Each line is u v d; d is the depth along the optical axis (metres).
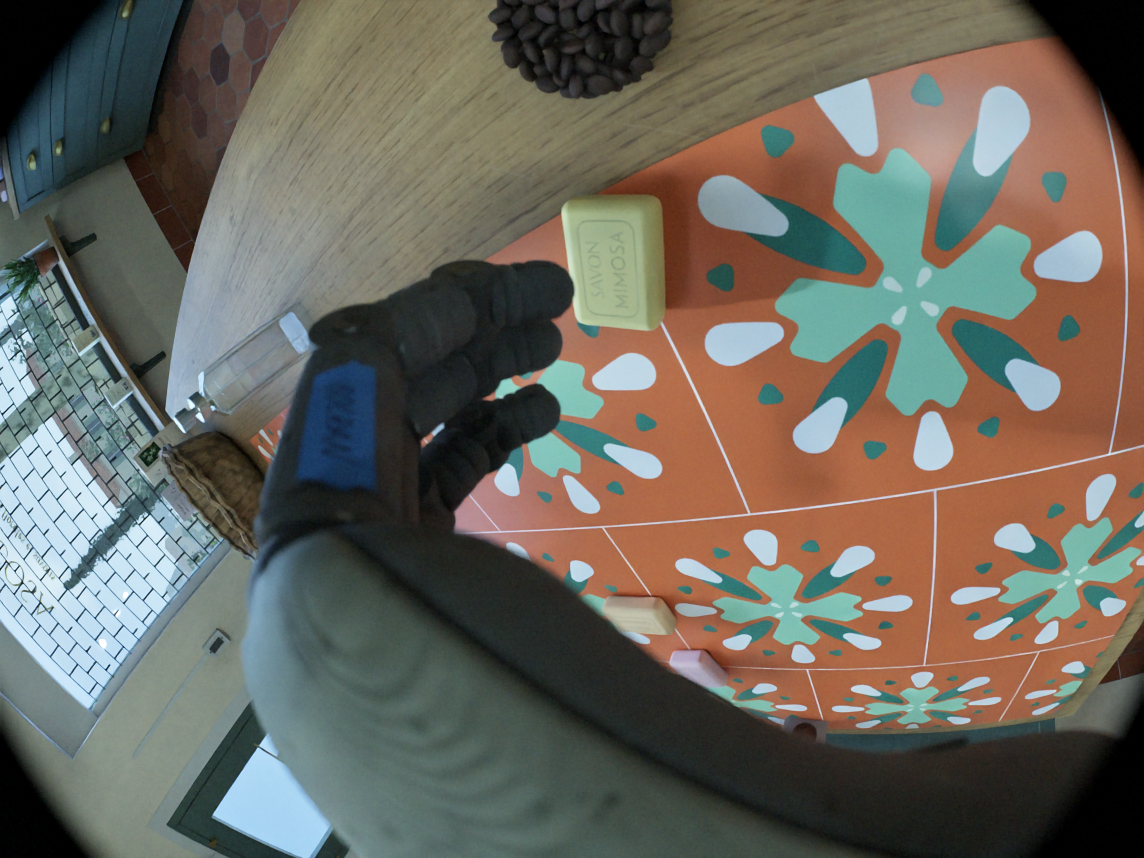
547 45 0.121
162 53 0.846
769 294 0.164
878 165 0.114
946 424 0.158
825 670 0.321
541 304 0.091
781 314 0.167
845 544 0.227
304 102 0.184
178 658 1.368
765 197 0.141
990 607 0.201
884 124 0.104
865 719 0.357
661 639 0.392
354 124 0.185
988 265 0.112
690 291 0.179
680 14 0.109
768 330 0.174
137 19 0.604
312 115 0.189
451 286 0.081
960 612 0.216
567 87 0.133
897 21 0.078
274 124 0.200
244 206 0.257
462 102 0.161
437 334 0.078
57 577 1.053
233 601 1.643
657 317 0.177
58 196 1.044
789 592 0.275
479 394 0.108
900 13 0.076
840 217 0.132
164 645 1.335
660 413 0.227
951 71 0.079
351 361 0.060
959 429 0.155
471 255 0.215
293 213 0.243
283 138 0.205
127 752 1.022
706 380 0.203
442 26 0.138
